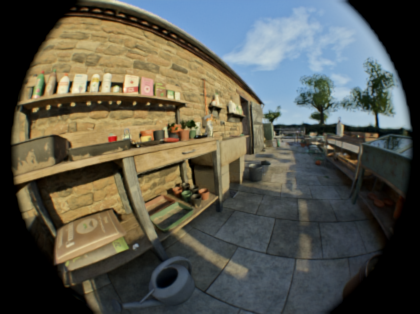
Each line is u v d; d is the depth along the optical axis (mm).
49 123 296
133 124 1023
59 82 275
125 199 867
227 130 2730
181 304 270
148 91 968
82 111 565
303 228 760
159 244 601
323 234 577
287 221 932
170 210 988
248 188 1833
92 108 644
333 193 1073
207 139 1001
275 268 476
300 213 981
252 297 300
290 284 305
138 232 664
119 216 805
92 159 327
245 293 340
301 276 323
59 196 358
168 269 445
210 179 1558
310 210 965
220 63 2142
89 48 418
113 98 713
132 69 902
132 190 508
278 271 442
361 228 326
